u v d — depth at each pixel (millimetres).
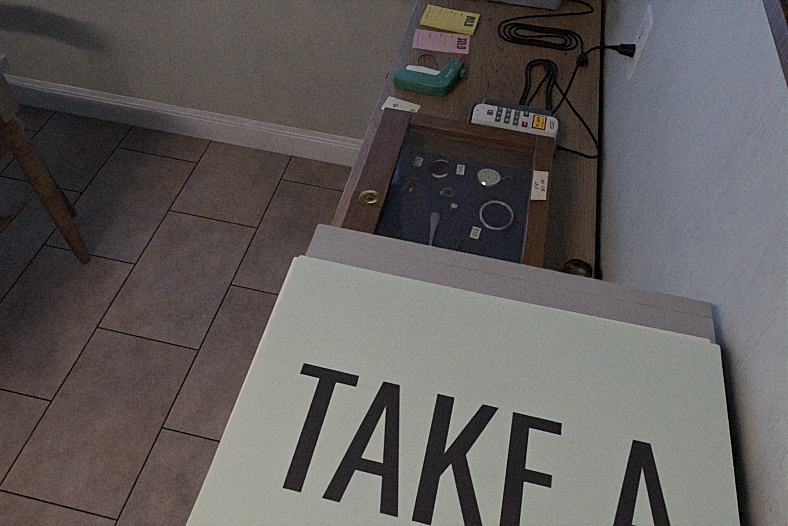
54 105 2478
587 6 1530
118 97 2378
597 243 1116
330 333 488
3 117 1540
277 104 2237
